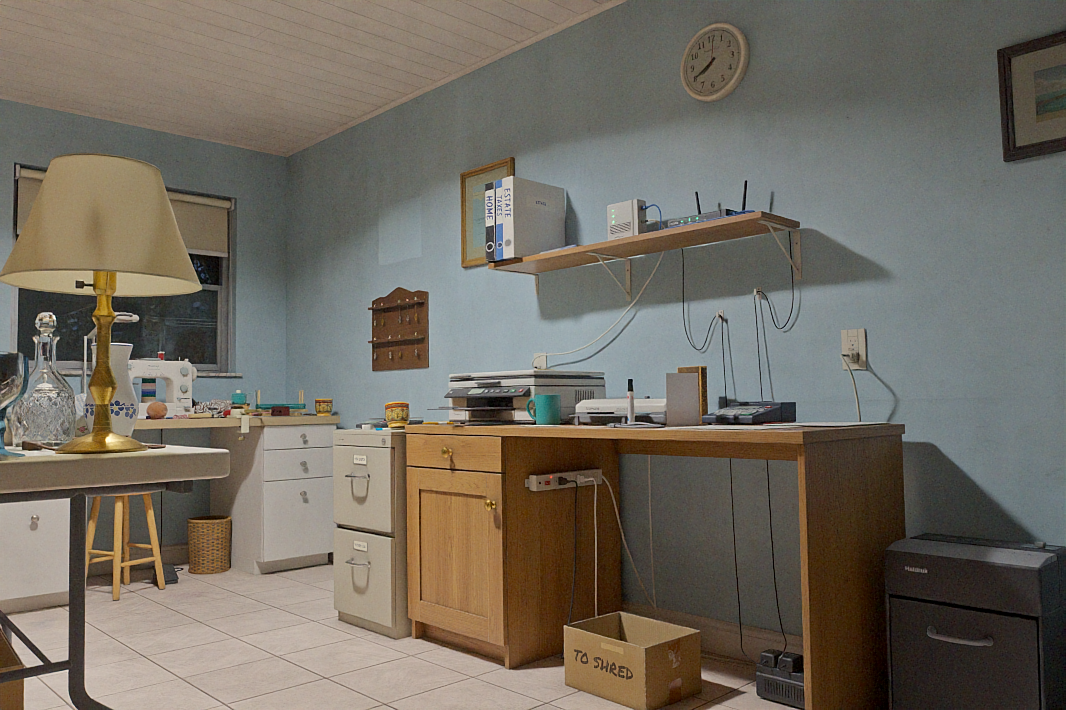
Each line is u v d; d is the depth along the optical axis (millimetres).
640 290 2959
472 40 3407
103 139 4193
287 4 3070
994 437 2115
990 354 2128
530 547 2631
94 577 4006
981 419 2138
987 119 2148
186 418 3816
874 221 2357
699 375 2588
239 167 4690
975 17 2175
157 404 3722
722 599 2678
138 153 4310
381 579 2927
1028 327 2066
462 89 3722
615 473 2932
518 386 2748
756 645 2569
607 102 3098
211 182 4573
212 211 4627
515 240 3034
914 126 2283
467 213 3645
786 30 2574
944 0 2233
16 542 3261
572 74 3233
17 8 3051
